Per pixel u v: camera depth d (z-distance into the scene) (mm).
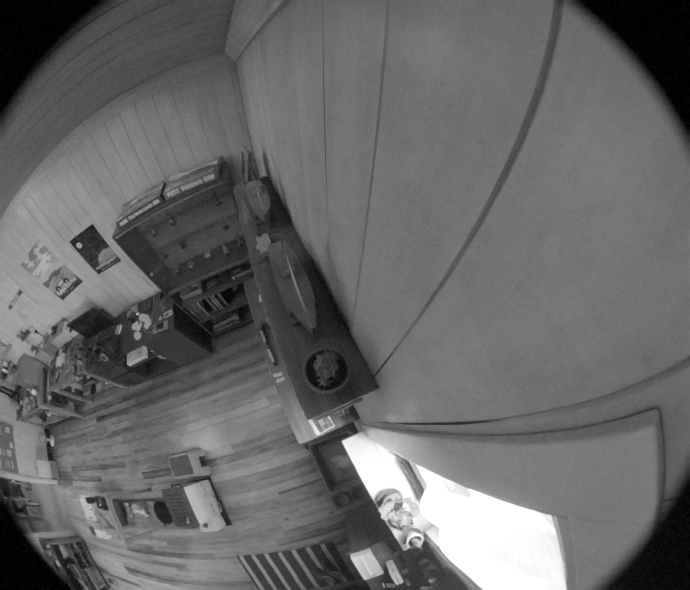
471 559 197
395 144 124
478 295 117
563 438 61
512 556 89
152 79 400
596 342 50
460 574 276
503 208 79
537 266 73
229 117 860
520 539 105
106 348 1103
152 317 1455
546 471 66
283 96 262
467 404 161
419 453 286
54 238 602
